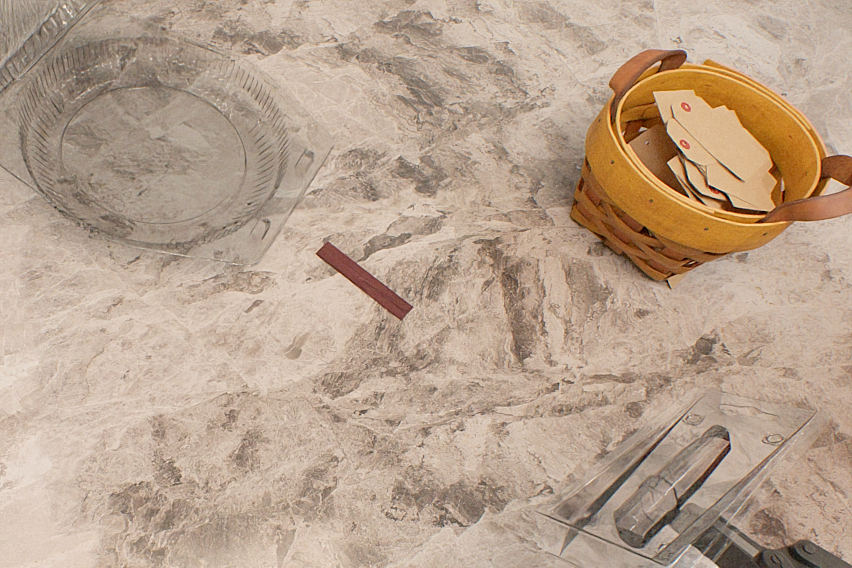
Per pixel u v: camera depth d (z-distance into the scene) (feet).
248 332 2.128
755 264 2.415
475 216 2.390
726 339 2.276
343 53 2.651
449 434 2.050
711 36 2.885
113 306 2.122
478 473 2.009
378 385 2.095
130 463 1.928
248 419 2.013
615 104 2.076
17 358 2.025
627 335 2.248
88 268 2.168
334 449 1.999
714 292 2.350
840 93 2.814
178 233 2.249
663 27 2.881
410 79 2.627
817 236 2.493
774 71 2.832
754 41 2.897
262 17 2.690
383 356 2.136
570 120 2.616
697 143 2.093
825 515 2.053
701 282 2.362
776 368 2.248
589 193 2.247
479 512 1.961
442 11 2.798
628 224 2.151
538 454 2.050
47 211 2.240
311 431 2.015
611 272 2.345
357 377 2.099
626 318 2.274
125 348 2.069
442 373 2.131
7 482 1.877
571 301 2.282
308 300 2.193
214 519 1.886
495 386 2.129
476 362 2.157
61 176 2.298
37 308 2.096
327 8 2.744
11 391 1.982
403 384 2.104
